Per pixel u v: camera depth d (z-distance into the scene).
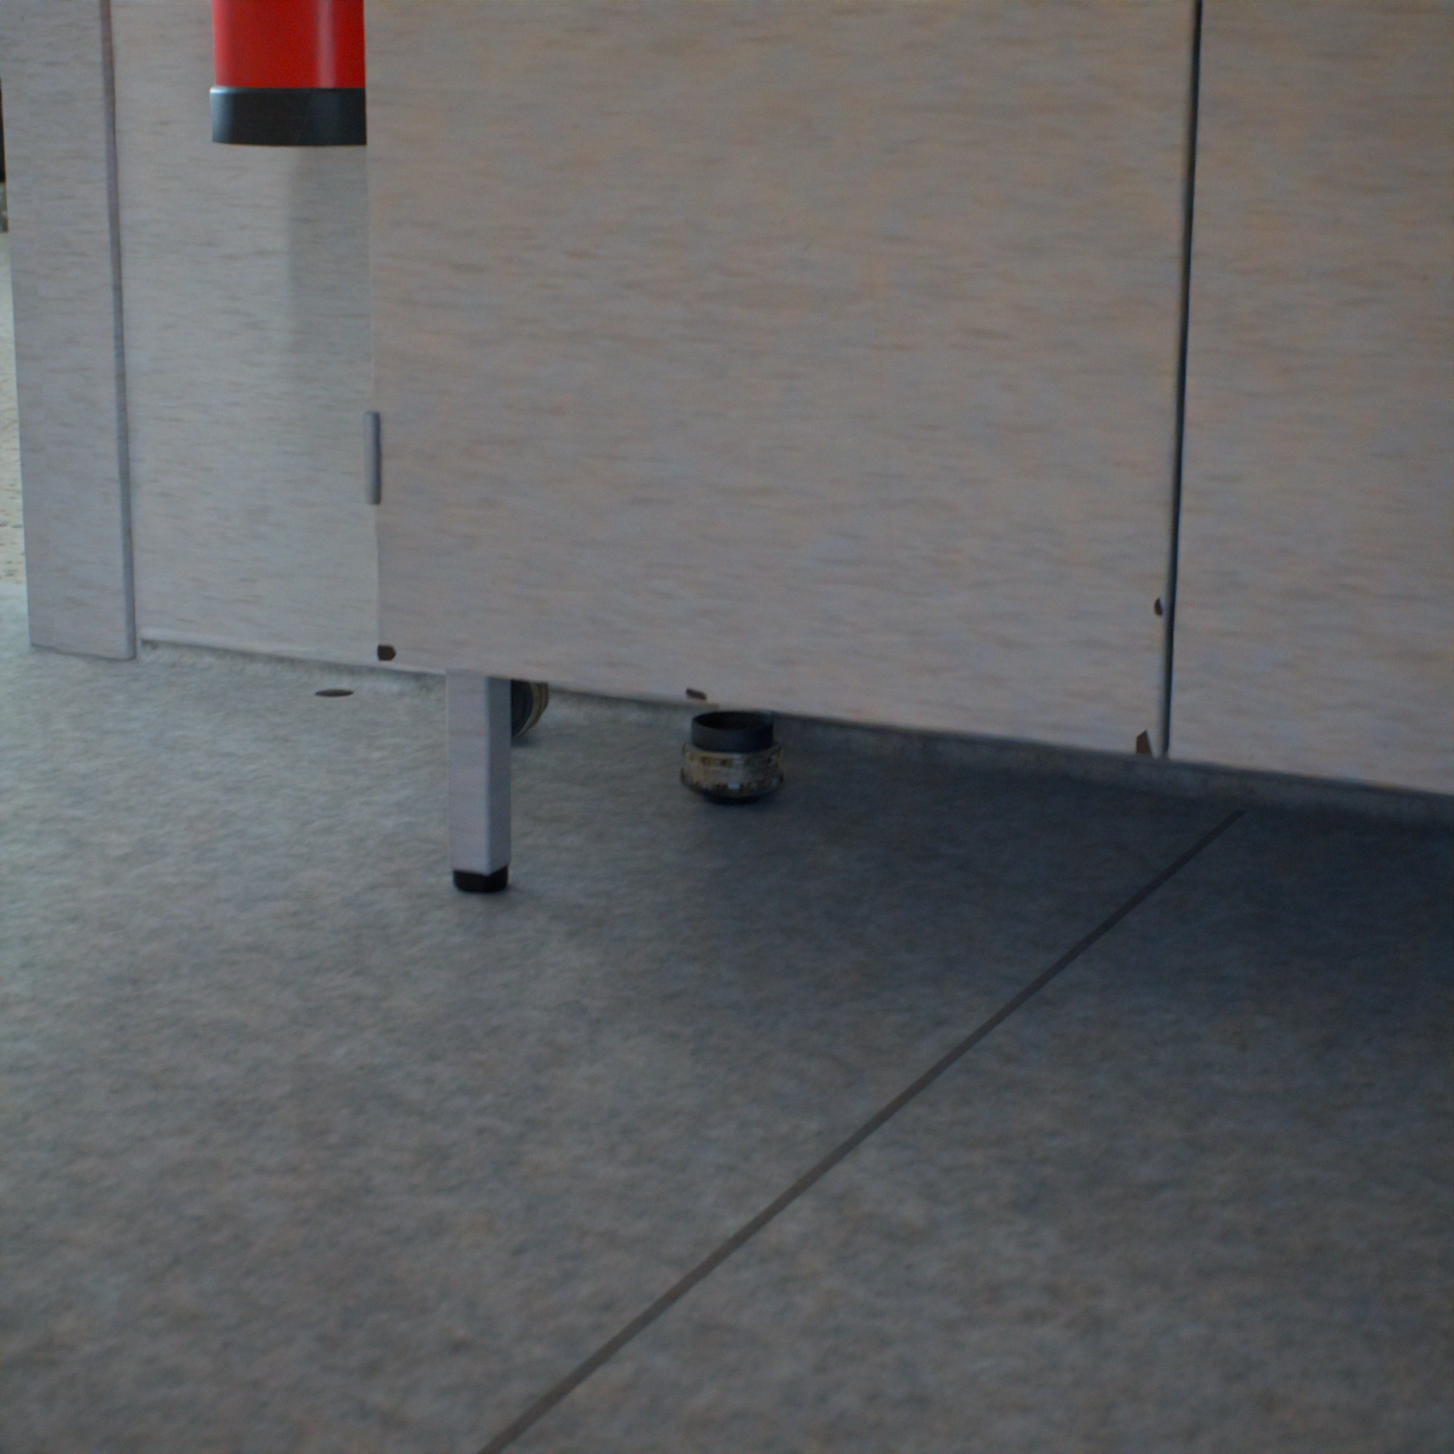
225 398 1.905
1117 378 1.230
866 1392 0.953
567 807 1.631
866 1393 0.952
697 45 1.282
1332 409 1.193
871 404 1.282
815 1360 0.975
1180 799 1.658
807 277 1.282
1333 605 1.210
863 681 1.312
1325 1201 1.107
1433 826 1.606
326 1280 1.032
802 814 1.621
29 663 1.964
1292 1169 1.137
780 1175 1.127
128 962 1.365
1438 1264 1.053
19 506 2.554
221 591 1.940
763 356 1.299
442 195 1.353
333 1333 0.991
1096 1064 1.247
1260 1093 1.215
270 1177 1.120
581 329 1.336
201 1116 1.180
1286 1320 1.007
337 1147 1.150
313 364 1.870
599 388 1.339
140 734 1.781
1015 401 1.252
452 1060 1.244
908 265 1.261
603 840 1.568
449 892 1.475
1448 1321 1.008
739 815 1.618
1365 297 1.178
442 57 1.338
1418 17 1.146
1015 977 1.356
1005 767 1.713
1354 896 1.482
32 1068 1.231
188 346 1.909
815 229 1.276
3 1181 1.114
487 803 1.459
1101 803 1.648
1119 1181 1.124
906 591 1.293
